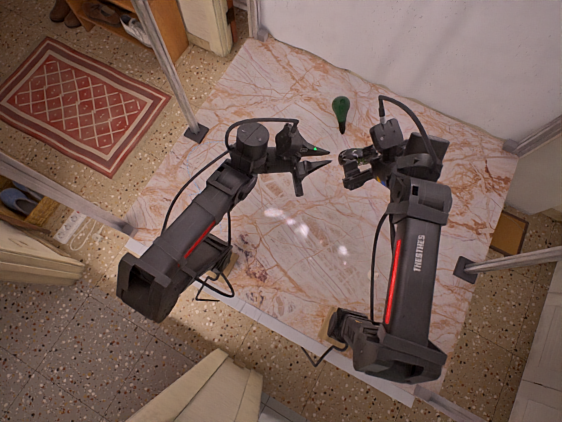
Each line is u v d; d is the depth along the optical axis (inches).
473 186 38.91
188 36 80.80
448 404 28.46
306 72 43.13
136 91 77.54
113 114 75.85
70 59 79.80
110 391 59.70
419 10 32.01
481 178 39.23
